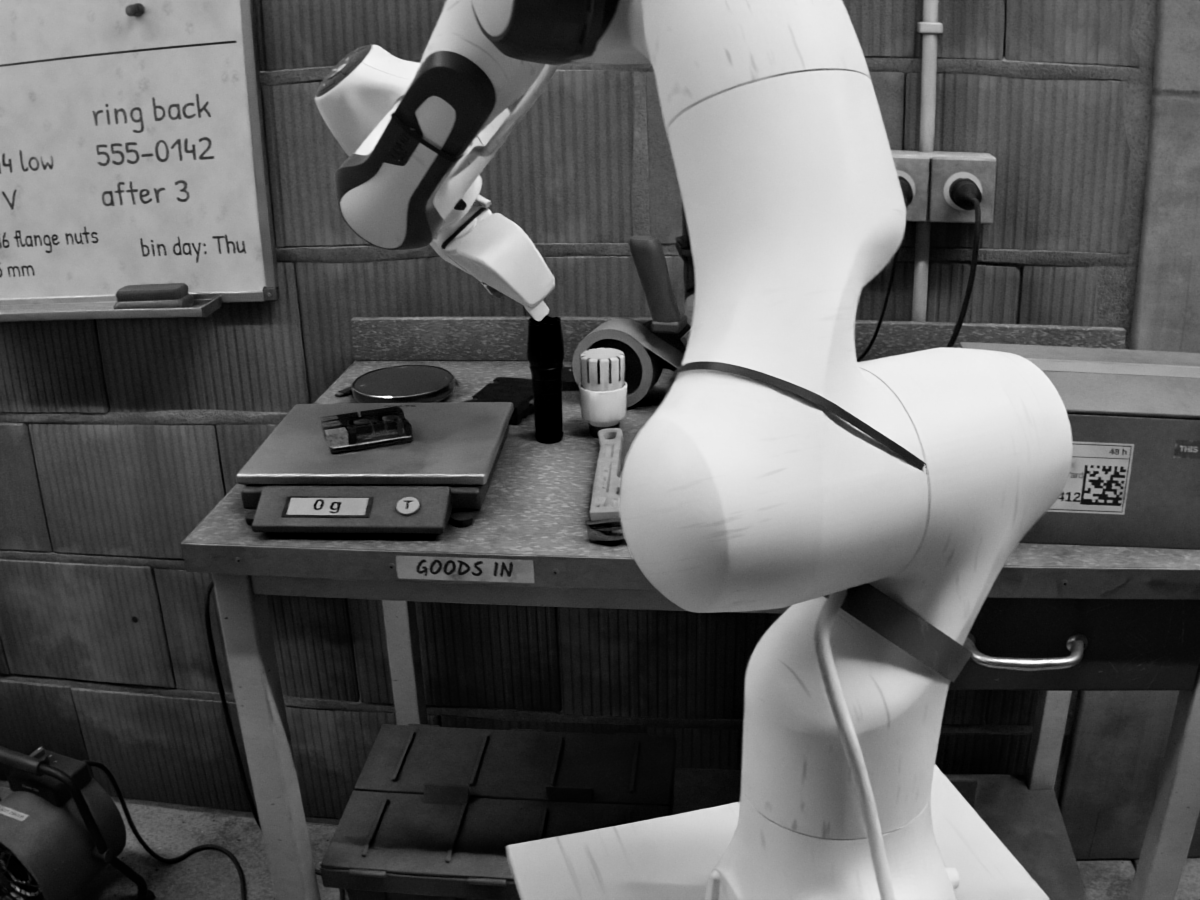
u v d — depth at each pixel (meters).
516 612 1.889
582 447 1.381
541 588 1.181
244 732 1.288
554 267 1.675
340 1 1.563
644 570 0.584
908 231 1.598
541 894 0.816
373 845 1.417
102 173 1.676
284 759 1.310
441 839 1.427
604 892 0.817
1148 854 1.237
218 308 1.718
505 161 1.626
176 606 1.967
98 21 1.590
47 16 1.594
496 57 0.844
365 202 0.995
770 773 0.657
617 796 1.499
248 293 1.719
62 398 1.841
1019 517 0.615
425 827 1.449
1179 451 1.064
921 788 0.656
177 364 1.798
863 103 0.590
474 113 0.872
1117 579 1.075
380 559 1.155
